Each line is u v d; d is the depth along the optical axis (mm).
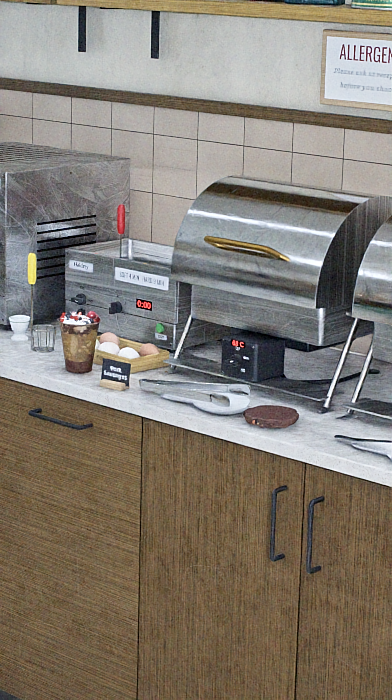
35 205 4003
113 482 3550
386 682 3133
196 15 4082
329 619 3203
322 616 3214
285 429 3278
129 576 3563
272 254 3397
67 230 4098
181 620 3478
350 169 3825
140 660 3582
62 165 4051
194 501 3397
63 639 3743
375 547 3099
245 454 3282
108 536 3588
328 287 3374
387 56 3697
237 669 3391
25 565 3791
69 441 3623
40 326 4089
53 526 3704
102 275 3949
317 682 3250
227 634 3394
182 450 3397
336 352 3907
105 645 3651
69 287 4032
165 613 3507
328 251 3353
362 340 3881
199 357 3703
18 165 4029
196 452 3371
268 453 3241
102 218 4181
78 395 3564
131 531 3537
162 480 3449
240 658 3380
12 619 3854
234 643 3385
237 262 3484
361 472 3079
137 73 4245
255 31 3966
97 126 4352
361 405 3352
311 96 3885
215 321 3602
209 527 3380
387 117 3751
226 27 4024
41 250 4044
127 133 4283
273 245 3435
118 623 3611
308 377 3675
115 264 3913
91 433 3572
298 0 3646
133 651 3593
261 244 3455
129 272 3886
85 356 3644
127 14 4236
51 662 3784
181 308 3822
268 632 3316
